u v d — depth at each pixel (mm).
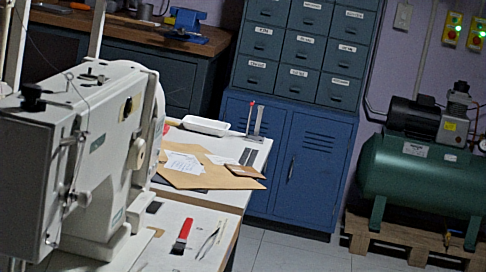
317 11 3625
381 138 3727
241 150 2025
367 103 3942
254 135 2167
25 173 897
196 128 2106
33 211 905
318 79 3685
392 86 3970
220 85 4011
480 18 3803
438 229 3921
